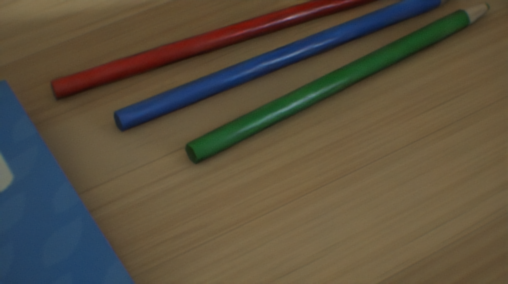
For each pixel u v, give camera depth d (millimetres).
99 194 356
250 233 336
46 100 403
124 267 328
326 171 358
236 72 397
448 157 359
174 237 337
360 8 439
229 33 420
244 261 326
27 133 361
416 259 321
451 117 376
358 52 413
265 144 371
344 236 332
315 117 382
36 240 317
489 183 347
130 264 329
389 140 368
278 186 353
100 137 381
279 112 378
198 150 363
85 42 434
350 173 356
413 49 406
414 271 317
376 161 360
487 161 356
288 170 359
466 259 320
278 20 426
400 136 370
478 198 341
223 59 416
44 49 432
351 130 374
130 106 384
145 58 409
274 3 447
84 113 394
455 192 344
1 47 436
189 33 433
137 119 382
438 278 314
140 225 343
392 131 372
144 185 358
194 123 384
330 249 328
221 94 397
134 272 326
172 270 325
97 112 394
